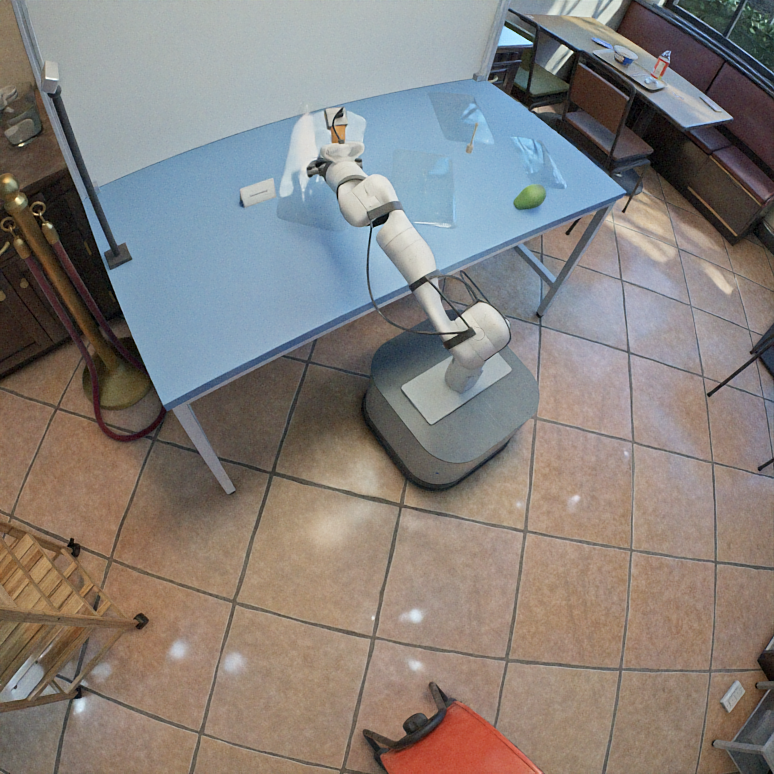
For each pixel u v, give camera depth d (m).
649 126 2.658
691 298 2.287
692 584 1.582
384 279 1.097
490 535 1.605
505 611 1.490
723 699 1.355
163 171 1.199
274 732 1.235
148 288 1.015
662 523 1.688
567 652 1.439
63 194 1.194
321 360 1.835
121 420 1.626
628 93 2.647
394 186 1.253
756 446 1.912
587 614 1.505
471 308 0.837
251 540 1.506
